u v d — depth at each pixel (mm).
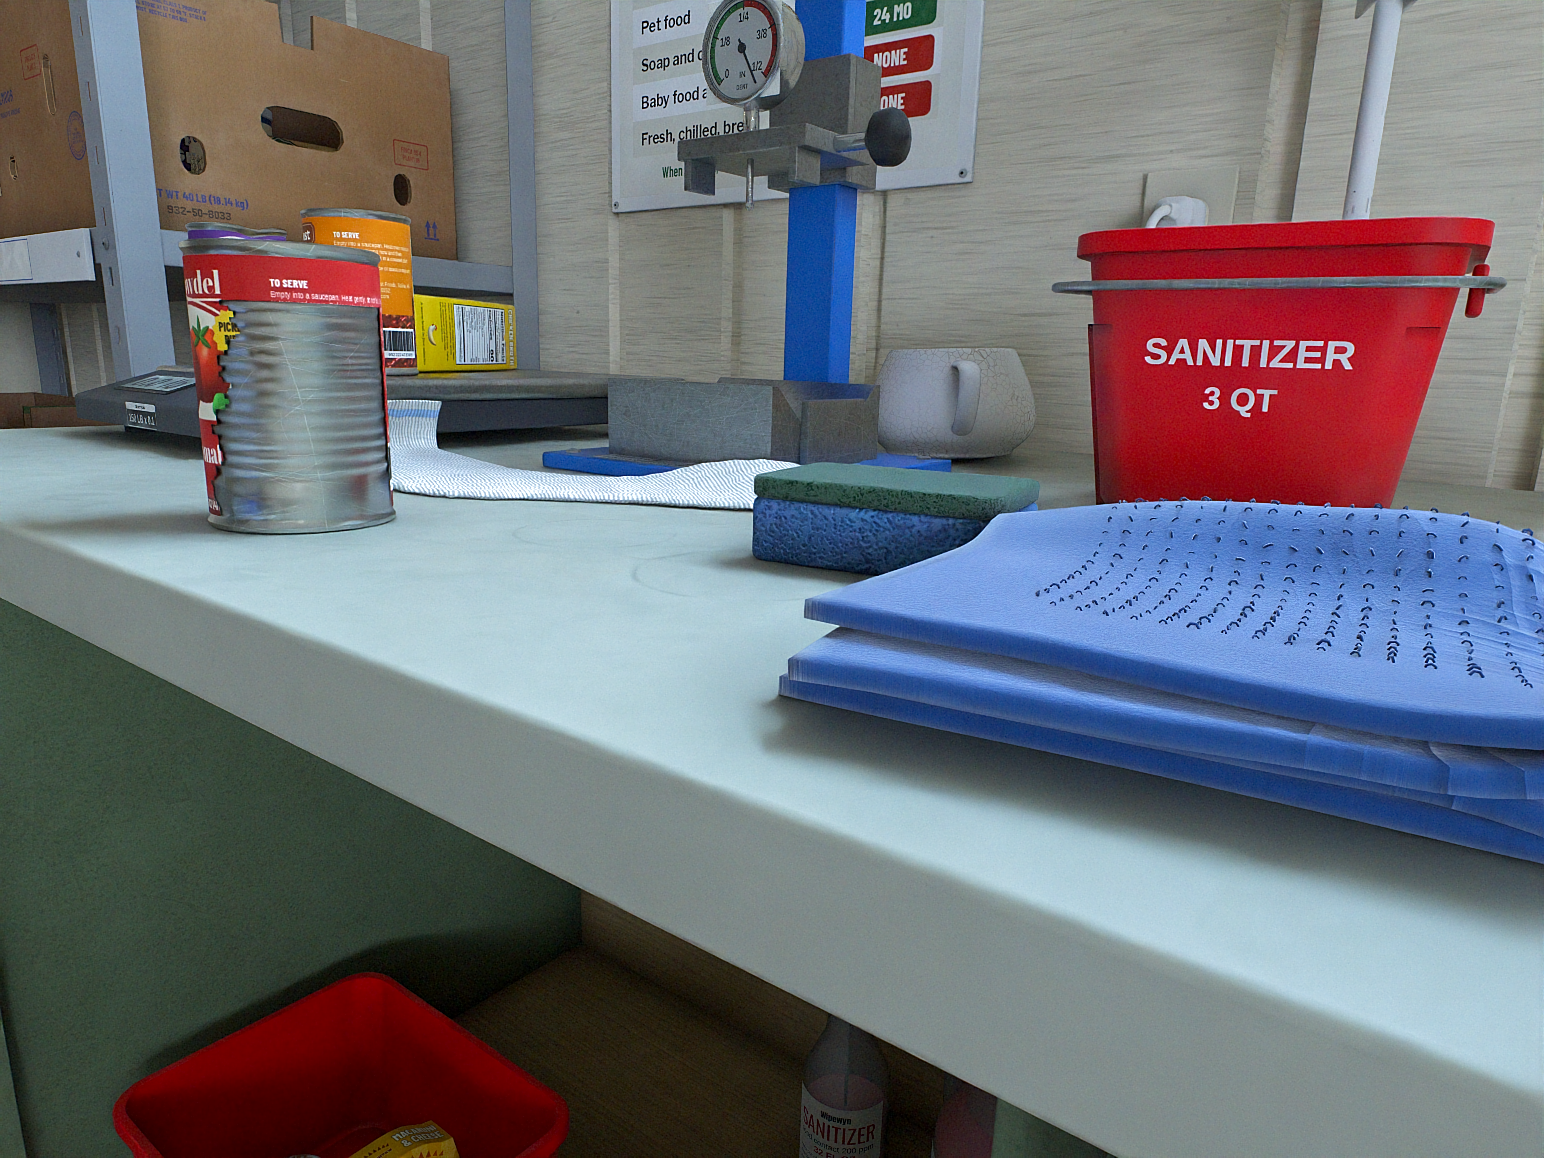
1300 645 201
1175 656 186
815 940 168
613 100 1124
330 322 387
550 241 1236
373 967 1126
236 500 393
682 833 184
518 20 1151
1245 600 241
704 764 187
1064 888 147
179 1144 910
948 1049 155
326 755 264
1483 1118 111
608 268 1183
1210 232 425
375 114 1105
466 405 739
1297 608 235
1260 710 171
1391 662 190
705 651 257
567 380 795
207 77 964
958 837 161
